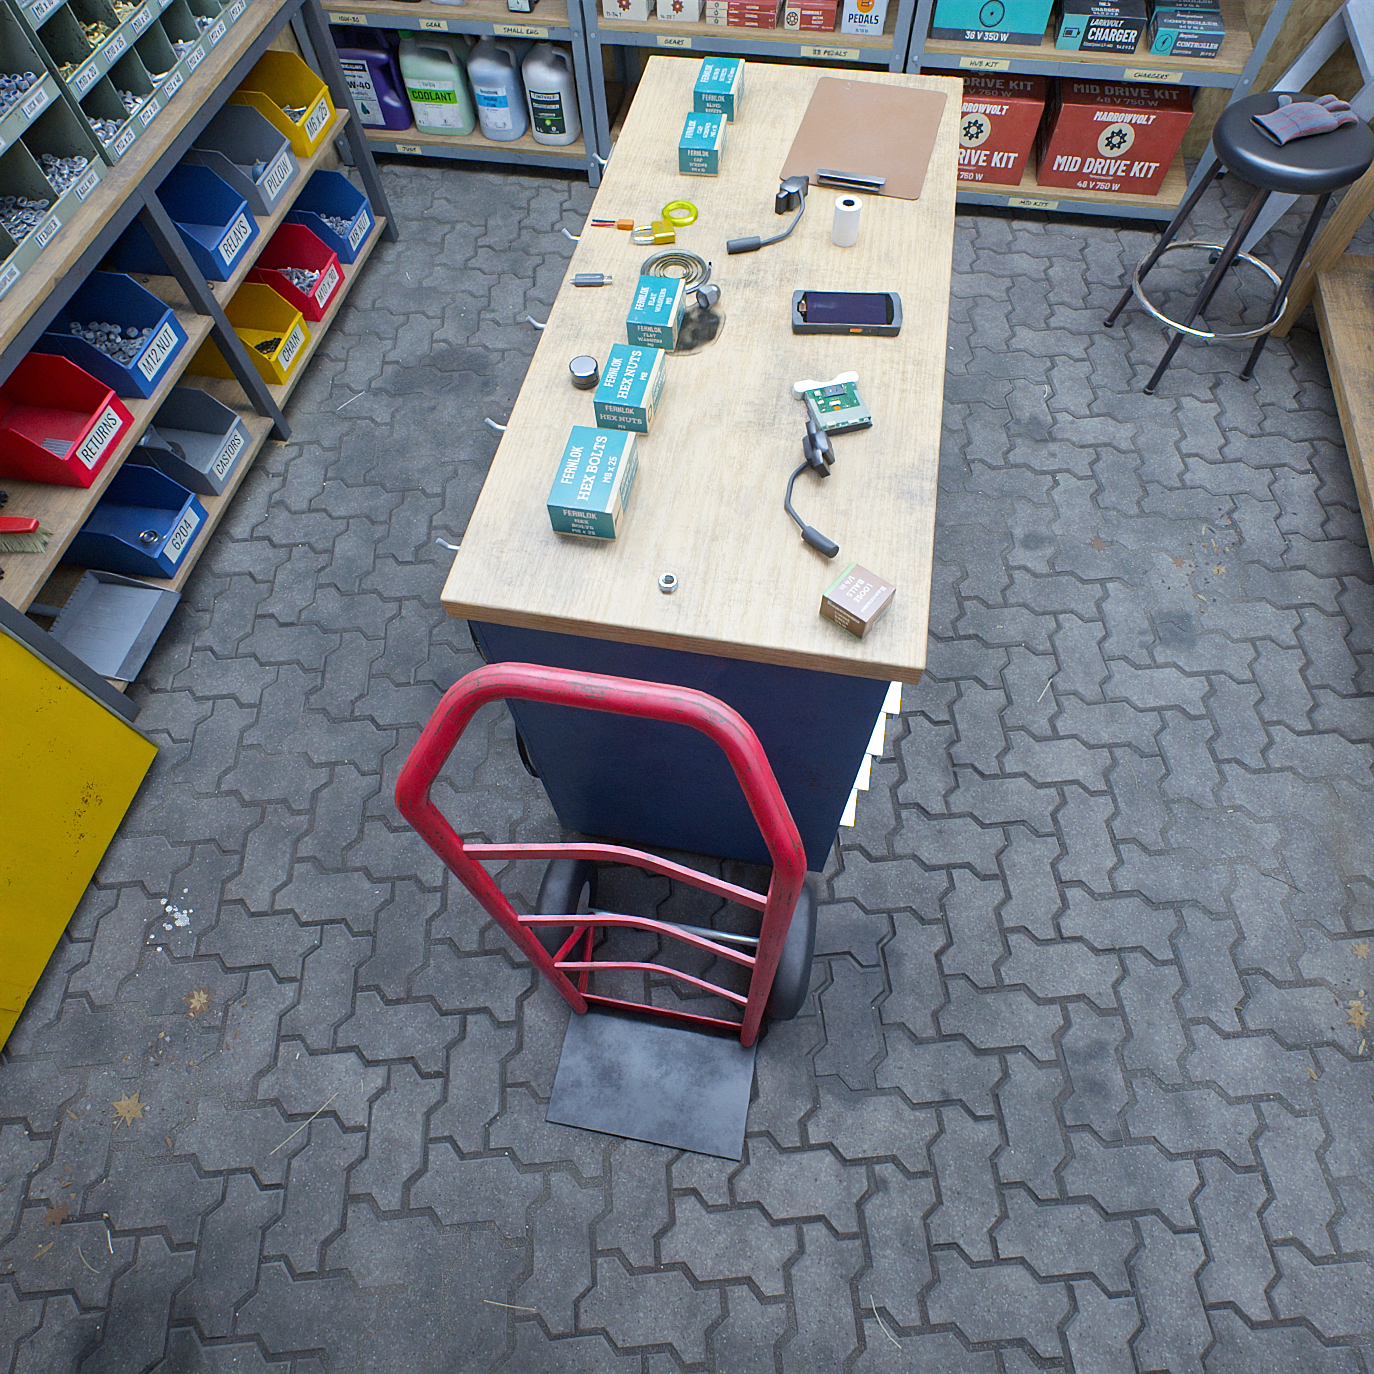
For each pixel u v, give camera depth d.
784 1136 1.571
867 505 1.089
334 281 2.563
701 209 1.386
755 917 1.761
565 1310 1.455
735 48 2.512
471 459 2.375
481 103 2.812
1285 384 2.442
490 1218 1.520
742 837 1.621
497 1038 1.662
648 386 1.128
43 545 1.739
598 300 1.287
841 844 1.830
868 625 0.974
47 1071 1.651
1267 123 1.949
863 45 2.448
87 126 1.723
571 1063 1.631
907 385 1.188
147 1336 1.450
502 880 1.810
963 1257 1.483
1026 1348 1.420
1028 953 1.715
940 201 1.383
